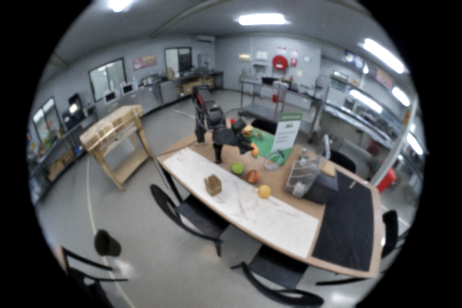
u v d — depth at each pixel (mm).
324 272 551
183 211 806
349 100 3715
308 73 2989
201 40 3653
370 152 1260
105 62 1670
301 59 2856
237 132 569
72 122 1309
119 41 1622
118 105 2356
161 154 843
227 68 4814
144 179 1551
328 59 3636
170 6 999
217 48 4445
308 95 1855
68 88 970
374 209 363
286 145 874
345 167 756
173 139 2317
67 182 1136
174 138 2343
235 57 4280
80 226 674
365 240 248
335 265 240
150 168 1722
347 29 642
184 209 820
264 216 517
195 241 993
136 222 1049
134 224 1024
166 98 3526
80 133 1833
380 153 1061
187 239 1002
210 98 543
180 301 470
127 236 886
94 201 1088
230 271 766
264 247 607
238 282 675
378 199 401
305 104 3658
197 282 663
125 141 2324
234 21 2203
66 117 1090
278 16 1467
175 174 712
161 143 2222
